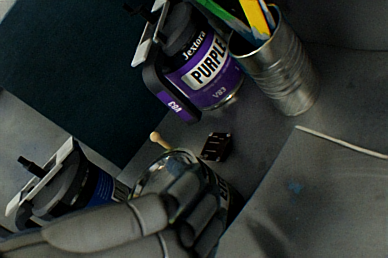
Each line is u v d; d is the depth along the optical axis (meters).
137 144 0.734
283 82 0.315
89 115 0.703
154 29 0.479
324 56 0.329
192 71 0.460
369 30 0.240
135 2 0.658
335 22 0.278
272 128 0.366
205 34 0.445
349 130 0.248
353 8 0.235
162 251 0.155
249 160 0.374
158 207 0.157
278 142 0.345
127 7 0.487
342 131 0.257
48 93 0.681
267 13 0.280
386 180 0.154
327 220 0.179
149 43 0.439
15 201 0.511
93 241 0.154
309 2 0.296
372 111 0.230
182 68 0.461
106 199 0.469
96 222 0.157
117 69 0.687
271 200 0.247
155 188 0.355
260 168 0.351
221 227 0.193
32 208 0.494
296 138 0.257
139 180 0.381
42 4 0.637
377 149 0.210
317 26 0.319
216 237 0.187
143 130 0.728
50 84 0.677
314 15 0.307
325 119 0.290
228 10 0.494
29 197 0.490
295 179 0.234
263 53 0.302
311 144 0.236
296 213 0.214
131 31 0.672
